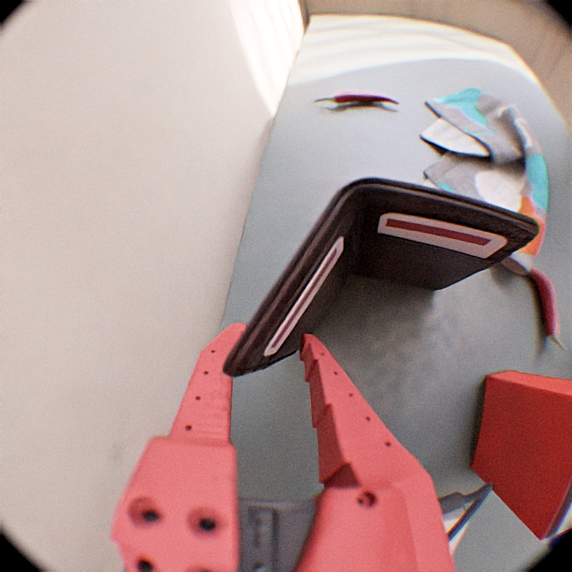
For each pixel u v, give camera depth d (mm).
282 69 250
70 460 62
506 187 132
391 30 212
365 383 134
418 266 99
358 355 139
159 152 111
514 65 152
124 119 82
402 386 128
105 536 61
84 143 67
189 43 98
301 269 58
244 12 133
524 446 55
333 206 60
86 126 64
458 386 118
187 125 126
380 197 62
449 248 74
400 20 218
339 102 181
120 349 104
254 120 211
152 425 126
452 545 68
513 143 127
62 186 63
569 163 114
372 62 197
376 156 167
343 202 59
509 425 72
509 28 149
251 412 146
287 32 236
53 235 64
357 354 139
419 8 219
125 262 104
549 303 99
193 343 172
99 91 63
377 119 175
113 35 52
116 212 93
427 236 72
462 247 70
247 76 176
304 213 169
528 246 102
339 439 52
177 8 74
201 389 61
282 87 263
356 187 59
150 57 79
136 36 64
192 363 172
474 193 138
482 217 52
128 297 108
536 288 114
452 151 150
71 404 71
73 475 61
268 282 164
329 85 198
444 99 163
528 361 105
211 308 193
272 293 57
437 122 159
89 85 57
